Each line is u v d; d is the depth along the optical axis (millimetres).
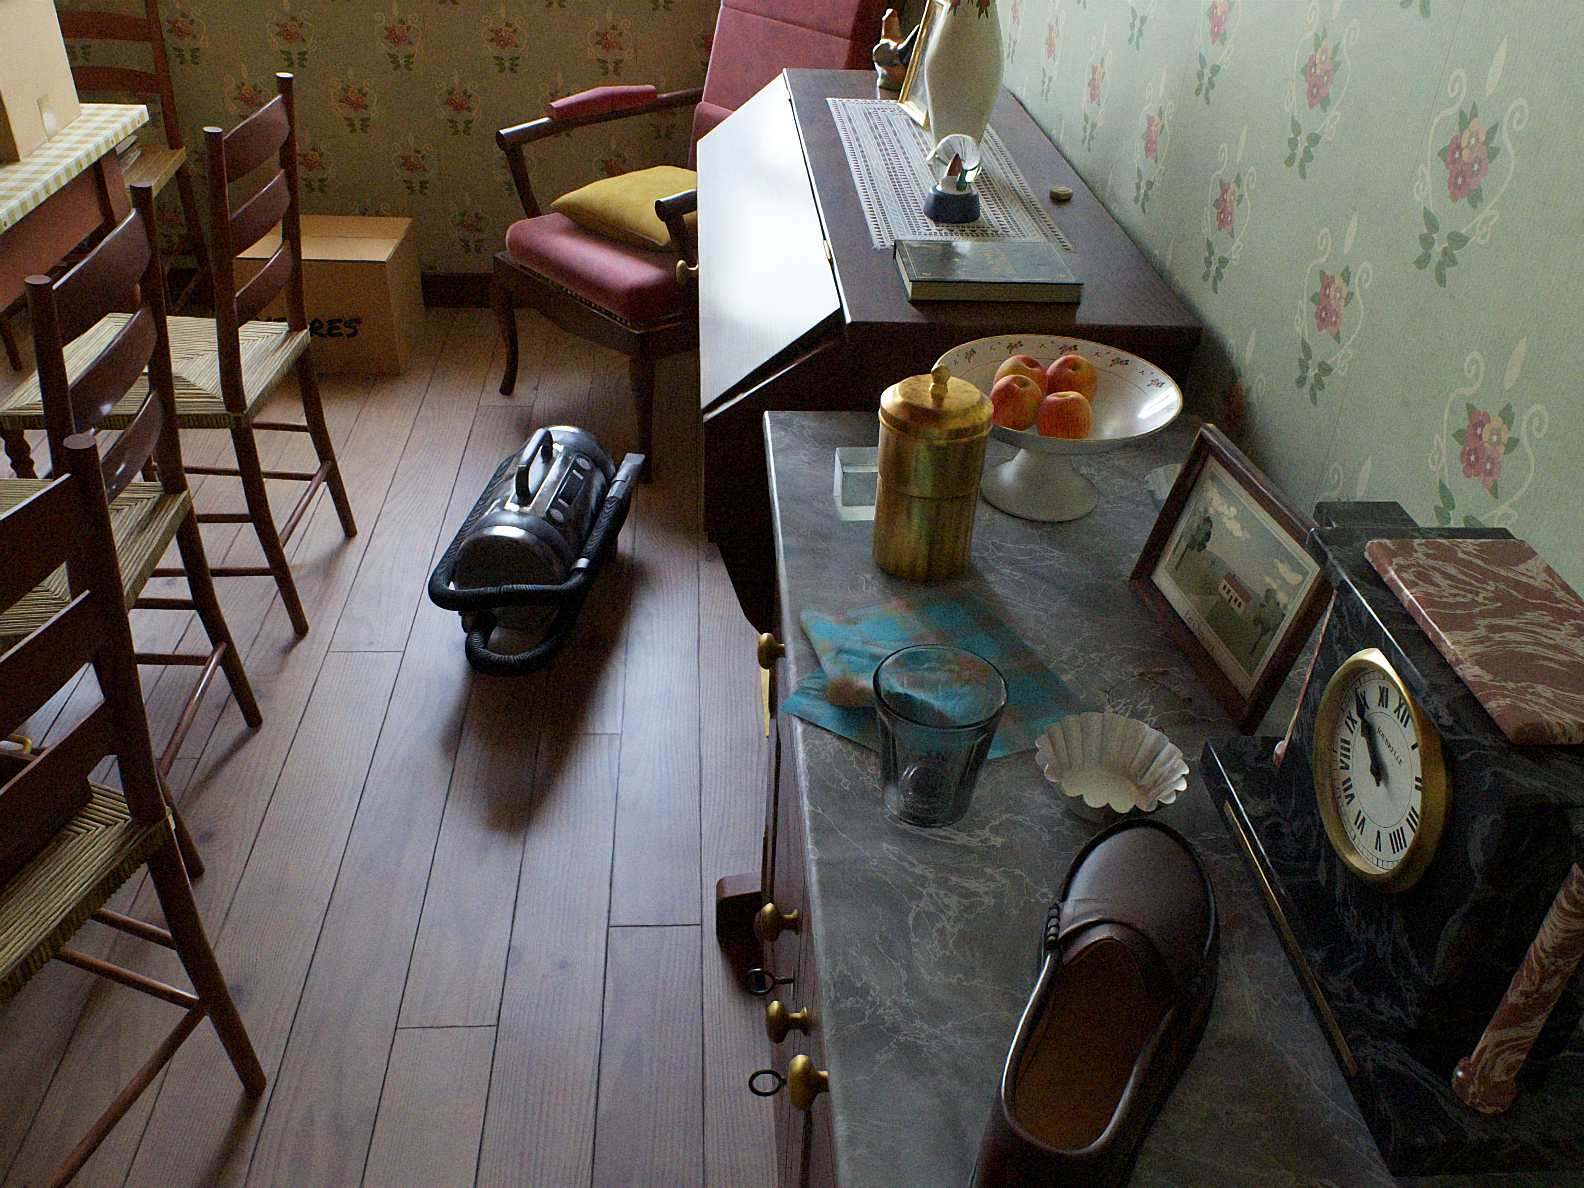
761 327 1480
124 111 2493
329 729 2200
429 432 3091
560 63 3386
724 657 2410
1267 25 1258
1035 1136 628
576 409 3222
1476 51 924
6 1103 1603
